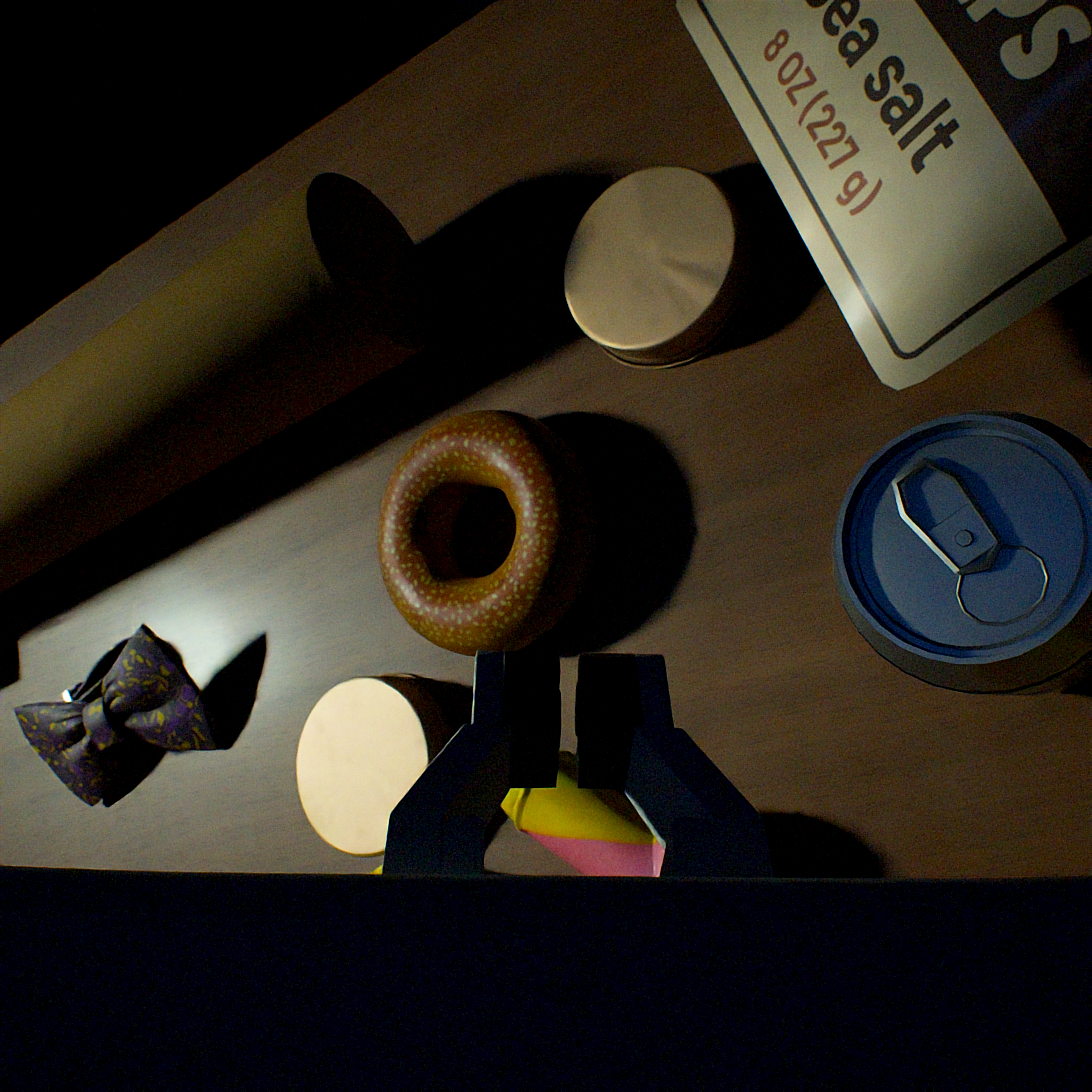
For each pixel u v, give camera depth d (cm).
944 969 11.9
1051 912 12.5
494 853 40.3
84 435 46.0
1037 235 28.1
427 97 48.6
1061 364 32.0
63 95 208.1
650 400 39.6
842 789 33.6
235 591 50.4
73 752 51.3
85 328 60.7
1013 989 11.8
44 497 48.5
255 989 11.4
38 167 208.6
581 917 12.2
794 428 36.4
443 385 45.4
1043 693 28.9
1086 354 31.6
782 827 34.5
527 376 43.0
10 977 11.3
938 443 22.2
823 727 34.2
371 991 11.5
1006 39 27.7
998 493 21.4
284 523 49.4
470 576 40.7
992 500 21.4
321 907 12.2
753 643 35.9
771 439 36.8
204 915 12.0
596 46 43.7
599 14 43.9
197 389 43.2
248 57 176.3
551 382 42.3
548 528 37.4
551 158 44.0
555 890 12.6
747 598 36.3
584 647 39.5
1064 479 20.8
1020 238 28.3
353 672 45.6
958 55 28.6
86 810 54.0
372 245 42.8
